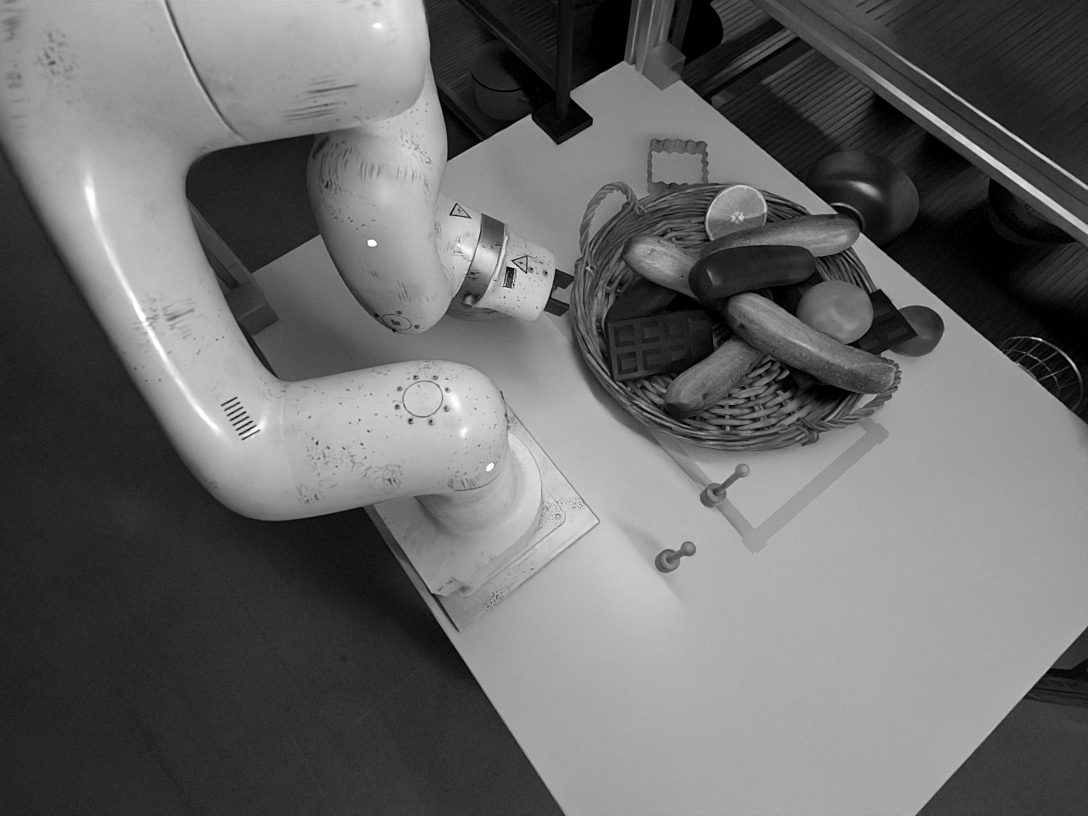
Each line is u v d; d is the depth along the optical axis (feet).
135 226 0.772
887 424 1.982
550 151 2.430
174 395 0.861
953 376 2.046
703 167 2.362
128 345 0.810
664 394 1.997
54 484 4.445
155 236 0.801
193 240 0.889
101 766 3.761
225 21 0.647
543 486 1.858
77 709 3.882
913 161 3.457
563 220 2.301
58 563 4.230
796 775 1.609
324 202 1.117
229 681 3.939
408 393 0.985
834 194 3.160
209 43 0.655
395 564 4.214
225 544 4.273
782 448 1.953
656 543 1.841
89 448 4.549
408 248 1.207
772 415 1.979
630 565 1.816
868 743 1.636
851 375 1.689
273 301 2.172
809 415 1.938
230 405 0.925
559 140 2.415
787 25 2.285
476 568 1.543
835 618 1.757
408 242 1.195
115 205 0.745
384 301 1.367
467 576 1.536
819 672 1.703
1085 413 2.863
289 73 0.692
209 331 0.898
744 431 1.949
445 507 1.240
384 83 0.734
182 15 0.638
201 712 3.871
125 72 0.659
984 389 2.027
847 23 2.096
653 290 1.967
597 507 1.883
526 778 3.724
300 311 2.156
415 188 1.141
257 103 0.716
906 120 3.567
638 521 1.866
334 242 1.199
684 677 1.700
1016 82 1.974
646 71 2.551
